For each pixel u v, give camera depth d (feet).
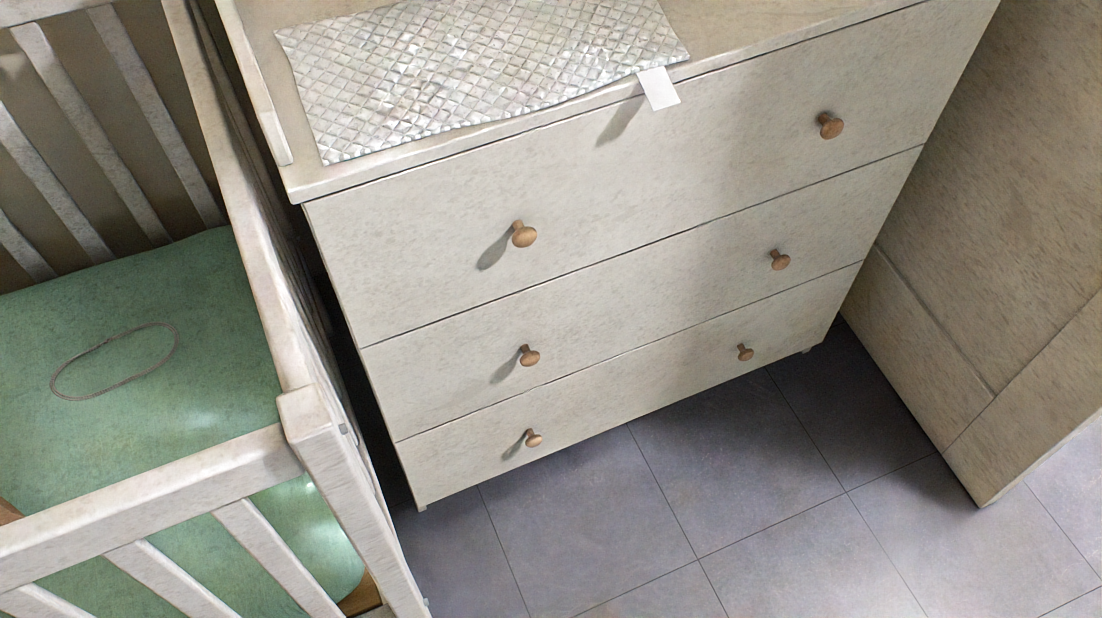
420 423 4.166
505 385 4.221
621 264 3.770
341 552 3.642
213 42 3.779
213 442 3.866
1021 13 3.770
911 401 5.456
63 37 3.791
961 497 5.249
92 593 3.519
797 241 4.295
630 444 5.426
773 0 3.092
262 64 2.916
